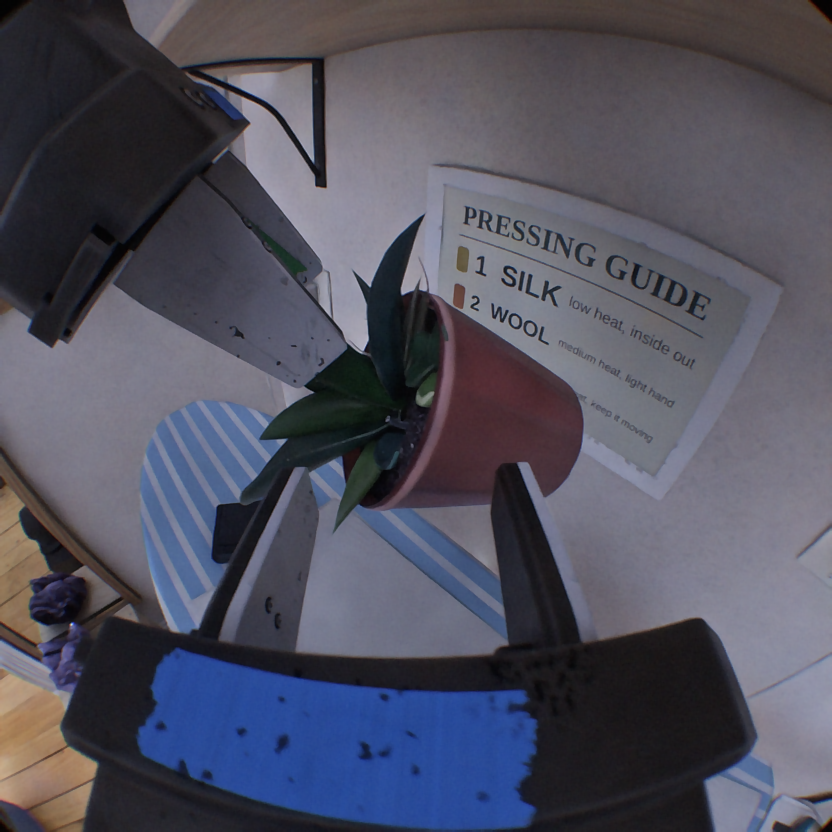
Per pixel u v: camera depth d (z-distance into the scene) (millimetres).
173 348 637
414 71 265
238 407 634
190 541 441
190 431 586
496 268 319
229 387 781
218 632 55
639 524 341
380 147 345
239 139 508
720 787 197
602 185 224
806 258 140
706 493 270
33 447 478
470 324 128
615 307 258
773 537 228
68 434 532
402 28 207
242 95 294
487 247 314
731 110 128
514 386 129
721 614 294
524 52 196
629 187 211
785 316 169
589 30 150
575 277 270
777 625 239
